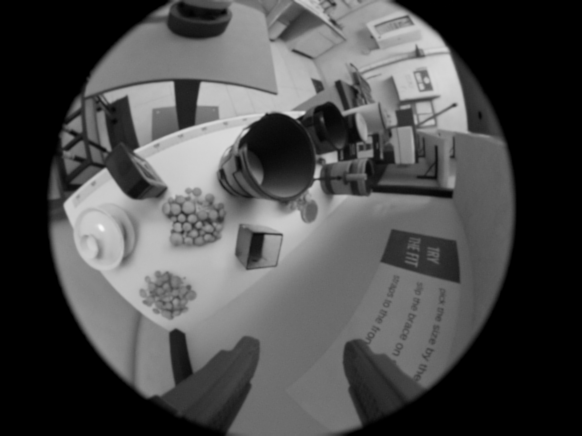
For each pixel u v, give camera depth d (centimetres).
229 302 28.8
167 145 17.7
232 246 28.5
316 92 160.5
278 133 19.0
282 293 27.8
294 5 47.6
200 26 8.7
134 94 41.4
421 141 86.9
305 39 93.4
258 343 6.1
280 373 11.9
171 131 68.9
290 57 121.8
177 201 16.1
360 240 33.9
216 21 9.3
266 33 20.3
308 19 66.3
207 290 25.1
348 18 60.1
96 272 16.2
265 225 33.6
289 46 111.2
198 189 18.9
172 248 20.3
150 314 15.8
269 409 5.9
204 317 24.4
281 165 24.8
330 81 158.2
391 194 47.7
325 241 39.3
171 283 16.6
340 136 26.0
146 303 12.3
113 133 39.0
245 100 100.8
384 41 56.7
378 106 25.1
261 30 19.1
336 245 36.0
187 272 22.3
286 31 93.9
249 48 19.4
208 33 11.5
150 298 12.8
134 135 50.1
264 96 111.9
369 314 16.4
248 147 26.0
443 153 29.4
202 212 18.3
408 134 39.4
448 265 13.8
